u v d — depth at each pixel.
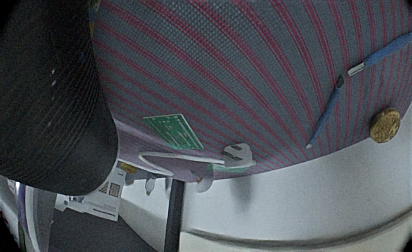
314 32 0.056
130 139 0.190
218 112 0.124
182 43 0.072
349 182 0.158
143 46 0.073
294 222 0.200
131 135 0.178
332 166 0.198
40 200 0.062
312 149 0.181
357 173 0.152
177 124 0.141
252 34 0.065
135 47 0.073
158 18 0.059
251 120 0.130
